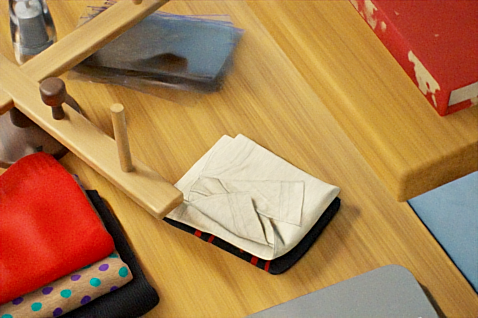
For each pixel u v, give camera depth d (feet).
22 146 3.616
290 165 3.519
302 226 3.319
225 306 3.241
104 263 3.237
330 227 3.433
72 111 3.460
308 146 3.663
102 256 3.250
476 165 1.720
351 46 1.825
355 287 3.210
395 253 3.361
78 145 3.362
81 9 4.151
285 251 3.260
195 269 3.333
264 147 3.664
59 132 3.400
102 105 3.808
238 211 3.340
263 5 1.934
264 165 3.532
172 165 3.617
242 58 3.956
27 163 3.540
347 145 3.664
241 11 4.128
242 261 3.350
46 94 3.316
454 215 3.248
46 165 3.536
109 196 3.532
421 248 3.372
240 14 4.117
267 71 3.908
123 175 3.278
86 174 3.596
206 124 3.739
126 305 3.171
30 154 3.570
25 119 3.632
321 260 3.348
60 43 3.676
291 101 3.806
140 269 3.276
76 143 3.368
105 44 3.720
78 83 3.883
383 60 1.802
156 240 3.410
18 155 3.598
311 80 1.848
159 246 3.394
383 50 1.818
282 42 1.913
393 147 1.672
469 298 3.246
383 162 1.687
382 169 1.701
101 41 3.693
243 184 3.471
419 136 1.687
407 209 3.476
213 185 3.437
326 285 3.286
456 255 3.338
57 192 3.424
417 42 1.735
